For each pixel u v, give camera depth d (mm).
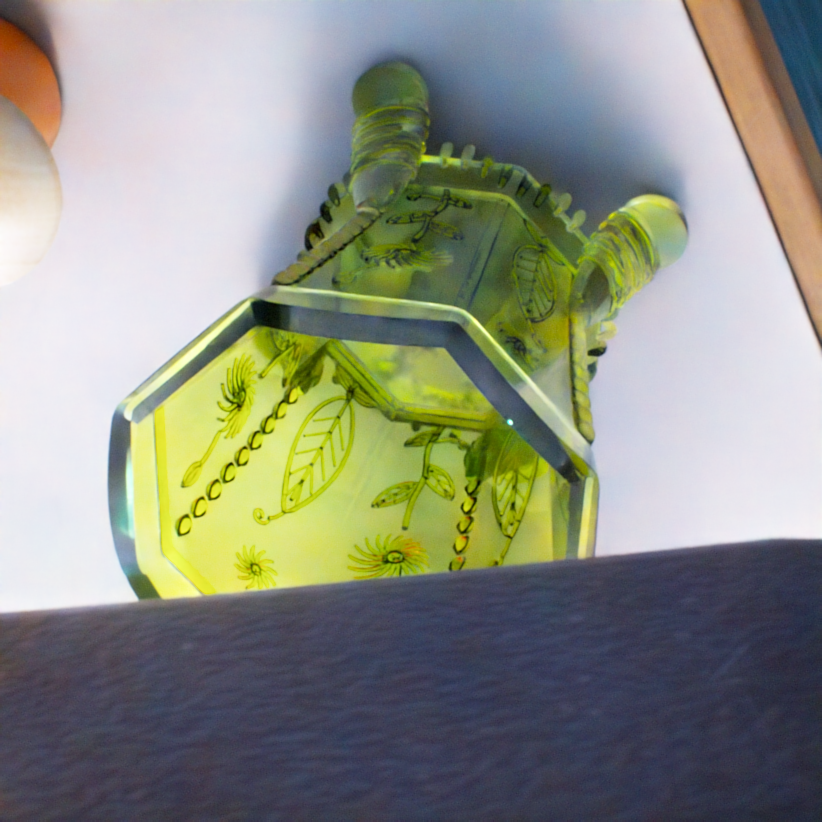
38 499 474
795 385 408
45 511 475
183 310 435
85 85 411
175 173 417
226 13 394
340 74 396
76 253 434
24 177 364
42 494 473
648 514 434
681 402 417
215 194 417
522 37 382
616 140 389
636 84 381
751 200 388
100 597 486
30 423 462
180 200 420
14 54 390
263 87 401
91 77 409
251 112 405
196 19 396
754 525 429
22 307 445
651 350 412
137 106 410
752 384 410
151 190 421
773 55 394
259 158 410
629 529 437
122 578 481
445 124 396
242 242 422
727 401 414
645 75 380
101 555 478
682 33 373
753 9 387
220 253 425
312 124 403
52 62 409
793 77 515
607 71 381
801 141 391
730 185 388
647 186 392
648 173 391
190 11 396
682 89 379
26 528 480
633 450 426
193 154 413
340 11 388
